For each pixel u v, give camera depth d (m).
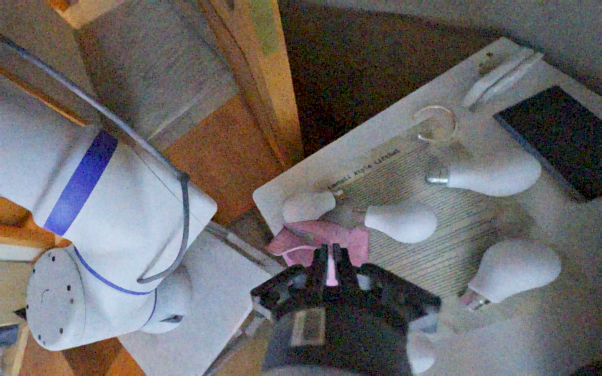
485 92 0.264
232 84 1.410
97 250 0.308
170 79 1.694
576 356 0.218
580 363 0.216
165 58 1.766
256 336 1.109
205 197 0.308
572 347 0.221
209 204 0.314
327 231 0.278
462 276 0.281
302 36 0.831
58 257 0.334
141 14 2.060
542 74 0.262
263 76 0.333
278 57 0.306
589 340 0.215
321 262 0.200
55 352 1.901
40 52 1.716
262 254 1.026
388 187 0.341
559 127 0.243
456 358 0.271
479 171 0.257
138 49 1.975
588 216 0.228
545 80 0.260
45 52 1.785
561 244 0.237
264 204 0.442
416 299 0.132
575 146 0.235
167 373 0.527
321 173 0.397
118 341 1.554
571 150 0.236
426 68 0.450
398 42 0.475
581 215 0.231
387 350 0.094
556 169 0.241
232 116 1.375
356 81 0.692
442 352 0.279
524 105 0.263
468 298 0.262
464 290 0.278
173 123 1.608
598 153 0.224
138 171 0.286
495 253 0.242
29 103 0.237
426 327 0.131
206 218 0.330
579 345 0.218
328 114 1.048
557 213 0.242
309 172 0.408
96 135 0.267
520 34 0.281
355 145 0.374
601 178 0.221
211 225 0.958
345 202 0.371
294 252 0.395
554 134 0.245
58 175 0.239
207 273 0.517
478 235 0.278
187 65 1.629
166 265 0.342
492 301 0.246
